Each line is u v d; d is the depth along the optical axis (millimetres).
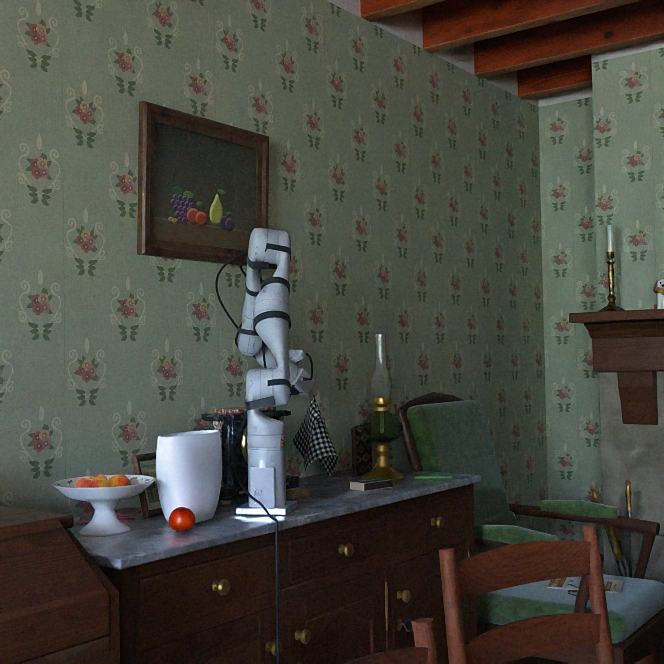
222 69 2677
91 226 2278
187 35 2567
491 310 3992
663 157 3620
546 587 3060
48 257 2174
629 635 2772
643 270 3661
